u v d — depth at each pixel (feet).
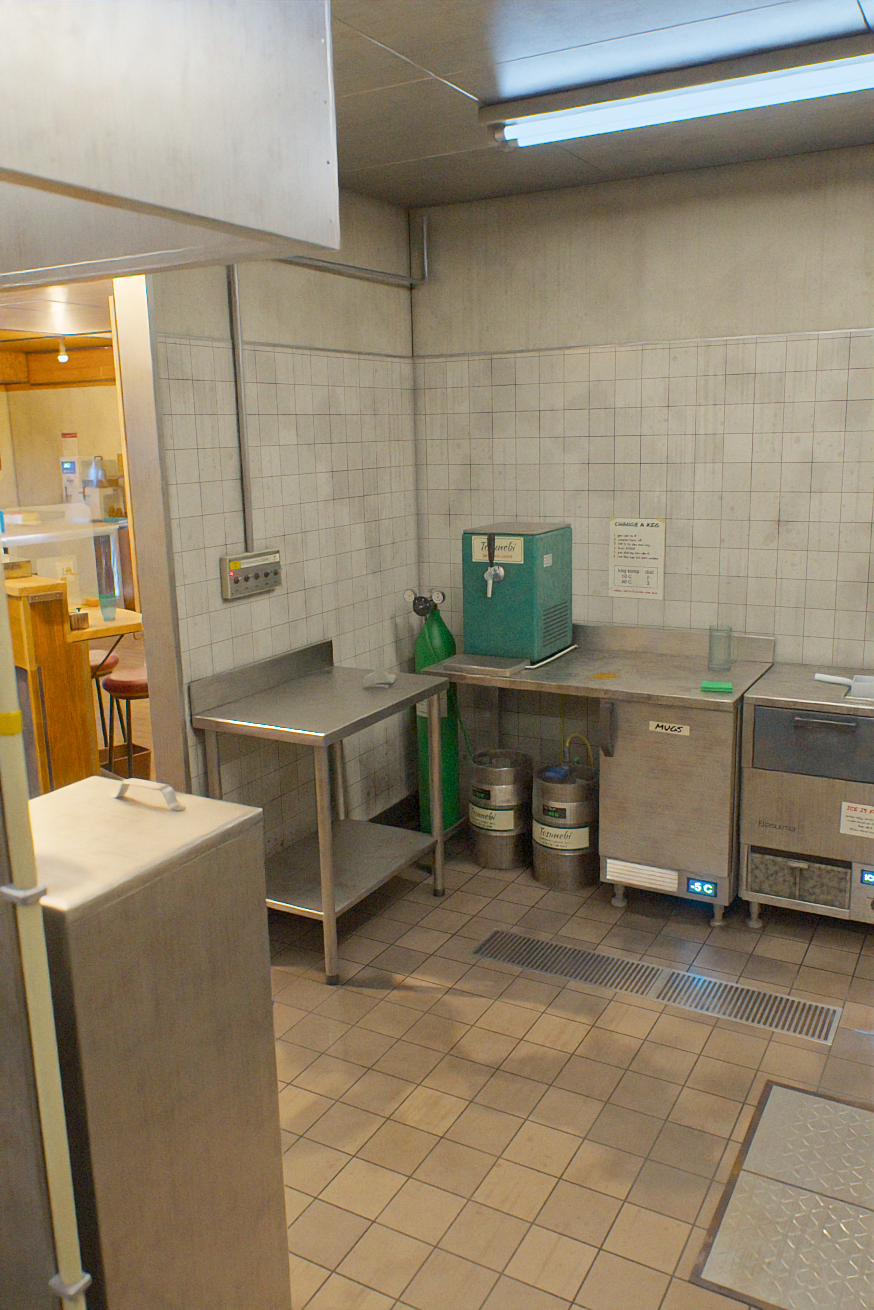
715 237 11.536
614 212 12.020
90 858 4.906
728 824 10.788
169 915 4.951
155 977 4.901
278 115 4.880
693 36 7.564
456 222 12.990
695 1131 8.035
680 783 10.957
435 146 10.326
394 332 13.212
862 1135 7.933
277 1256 5.974
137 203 4.205
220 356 10.405
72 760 13.479
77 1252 4.394
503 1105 8.400
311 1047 9.259
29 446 34.834
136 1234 4.928
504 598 12.200
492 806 12.746
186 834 5.173
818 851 10.641
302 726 9.923
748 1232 7.011
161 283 9.640
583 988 10.120
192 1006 5.150
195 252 5.657
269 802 11.696
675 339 11.962
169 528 9.916
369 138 9.987
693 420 12.031
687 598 12.472
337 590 12.540
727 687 10.792
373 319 12.770
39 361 33.838
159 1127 5.009
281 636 11.645
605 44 7.680
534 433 13.017
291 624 11.790
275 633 11.545
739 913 11.587
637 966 10.504
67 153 3.851
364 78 8.289
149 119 4.187
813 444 11.447
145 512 9.945
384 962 10.709
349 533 12.667
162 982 4.946
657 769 11.053
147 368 9.587
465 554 12.339
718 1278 6.640
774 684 11.068
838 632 11.703
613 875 11.601
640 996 9.944
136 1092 4.851
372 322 12.756
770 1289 6.546
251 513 10.893
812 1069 8.767
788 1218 7.125
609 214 12.053
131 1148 4.851
